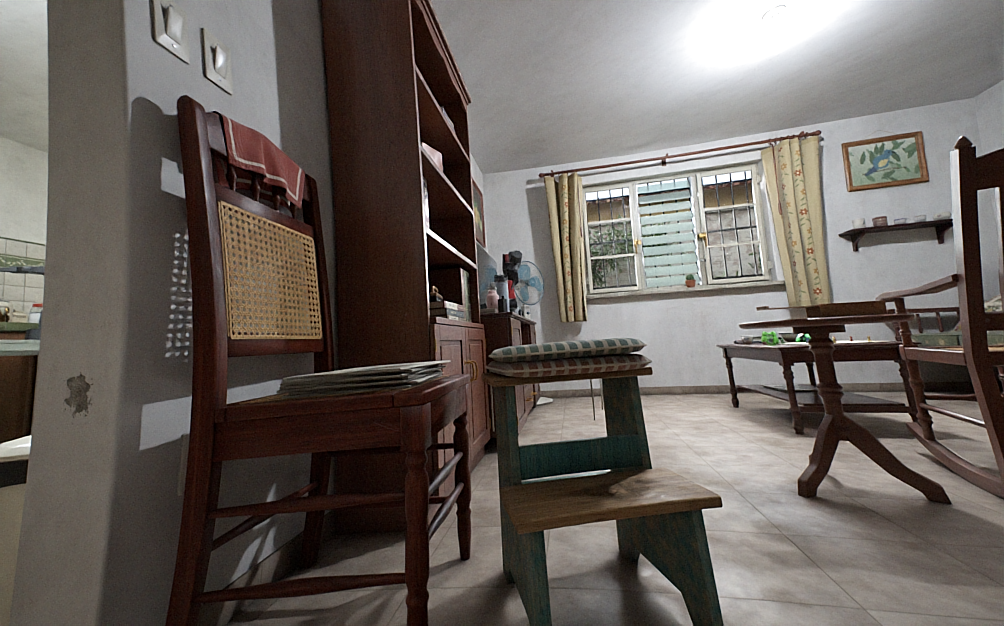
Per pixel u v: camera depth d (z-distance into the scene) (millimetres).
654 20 2506
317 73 1515
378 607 977
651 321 3969
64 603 777
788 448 2035
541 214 4229
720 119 3681
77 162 870
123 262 836
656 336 3948
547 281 4147
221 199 960
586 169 4064
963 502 1425
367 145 1497
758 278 3938
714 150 3918
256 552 1085
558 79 2927
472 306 2184
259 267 1033
